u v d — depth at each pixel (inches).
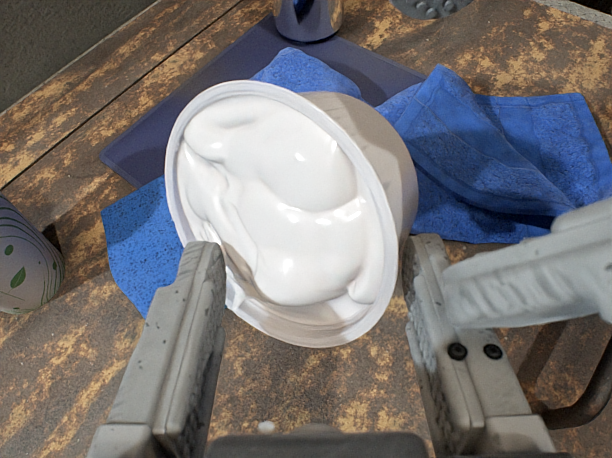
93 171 13.01
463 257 10.69
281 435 2.31
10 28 14.24
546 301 2.41
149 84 14.72
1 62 14.59
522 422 3.44
